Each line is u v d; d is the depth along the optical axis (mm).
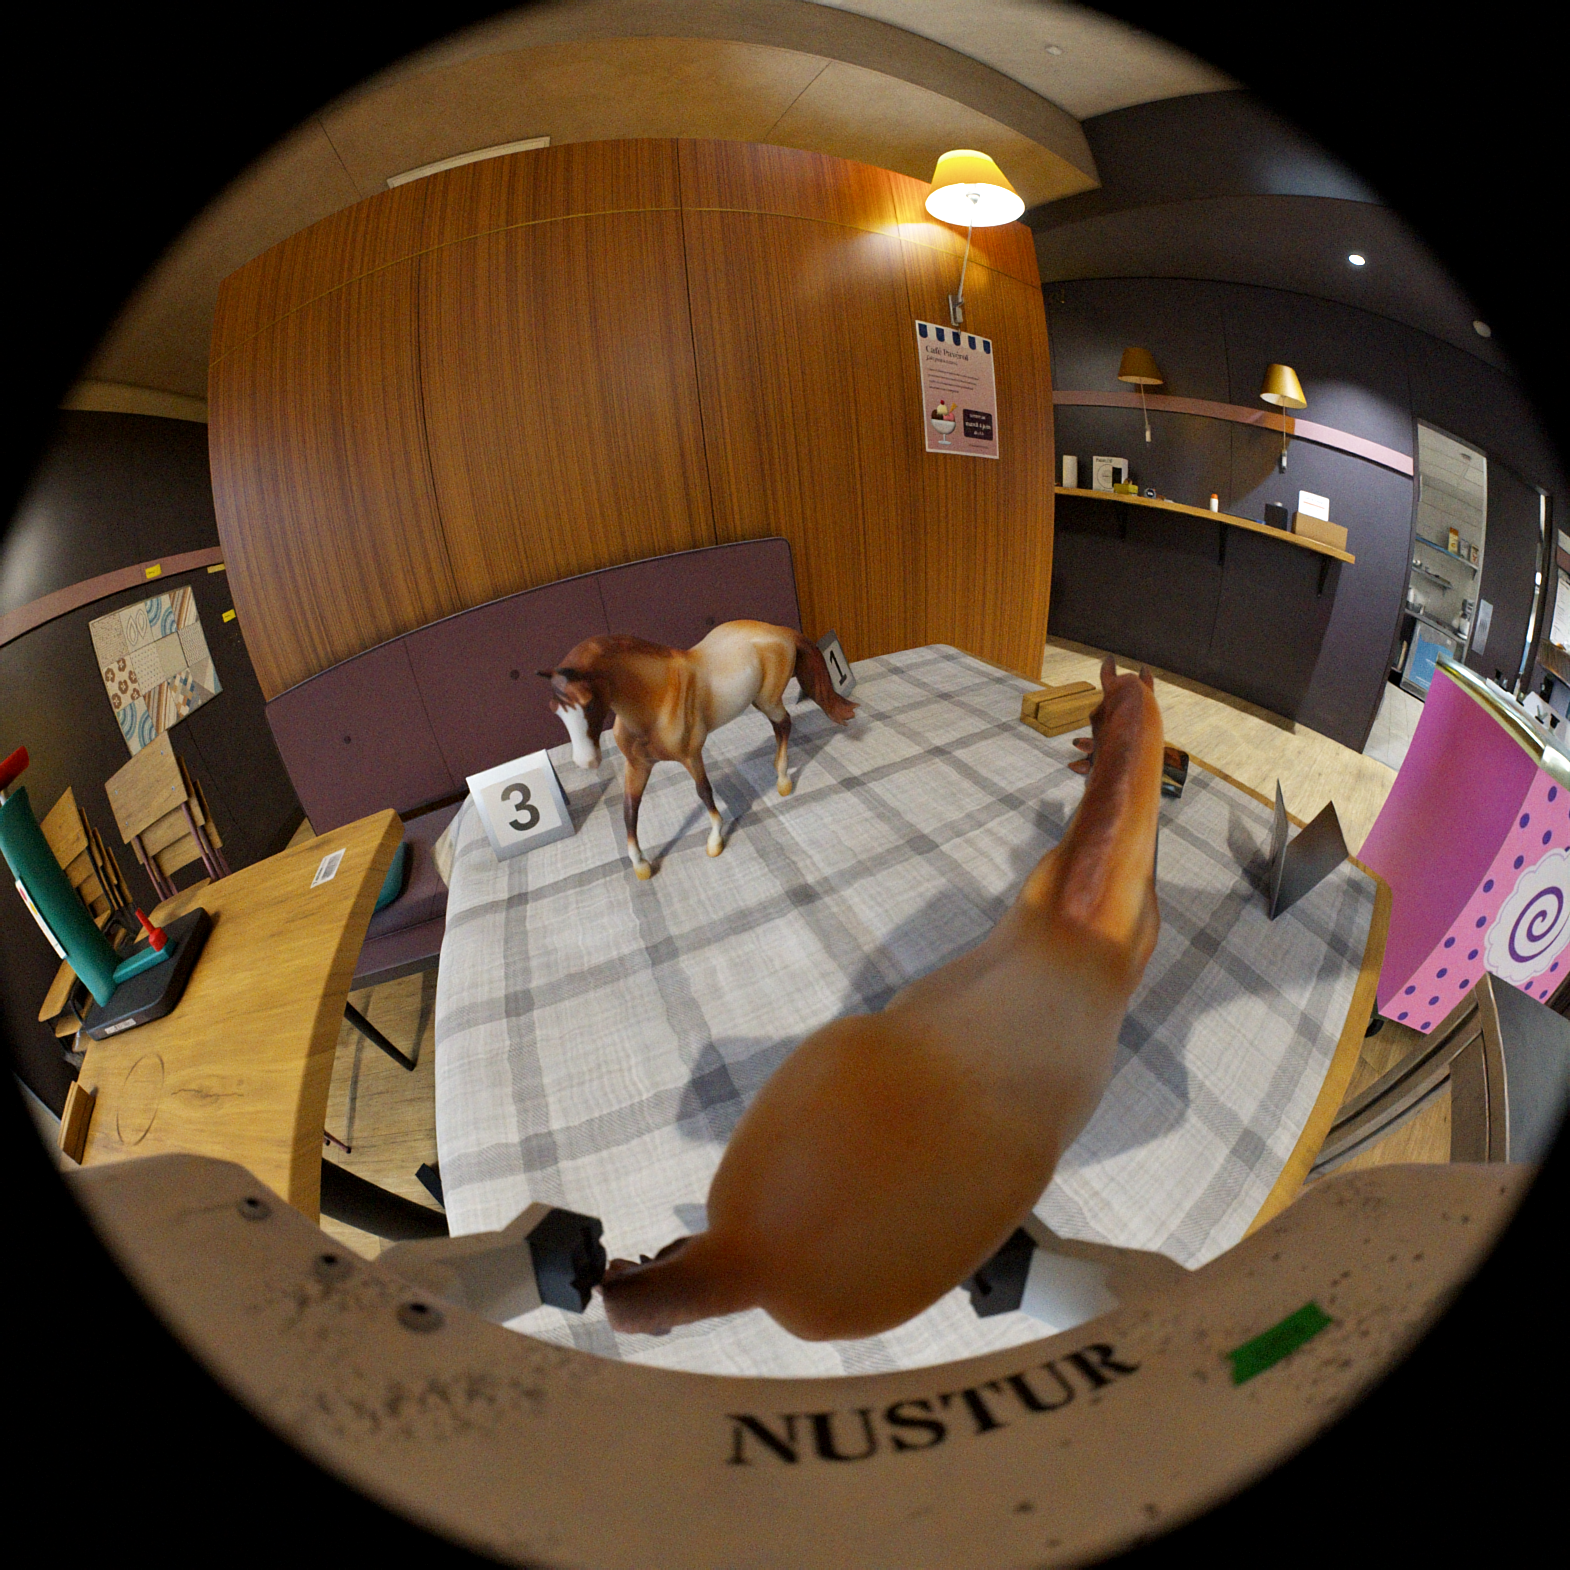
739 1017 203
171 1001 134
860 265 745
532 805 311
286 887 288
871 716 445
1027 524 1370
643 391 784
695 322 729
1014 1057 62
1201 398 1431
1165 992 177
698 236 588
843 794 341
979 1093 56
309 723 705
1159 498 1833
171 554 665
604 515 901
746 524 1046
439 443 647
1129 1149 122
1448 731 378
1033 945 82
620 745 246
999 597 1472
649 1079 177
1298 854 193
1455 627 1478
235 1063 130
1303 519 1189
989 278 841
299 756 711
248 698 1444
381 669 759
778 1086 68
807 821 319
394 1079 760
